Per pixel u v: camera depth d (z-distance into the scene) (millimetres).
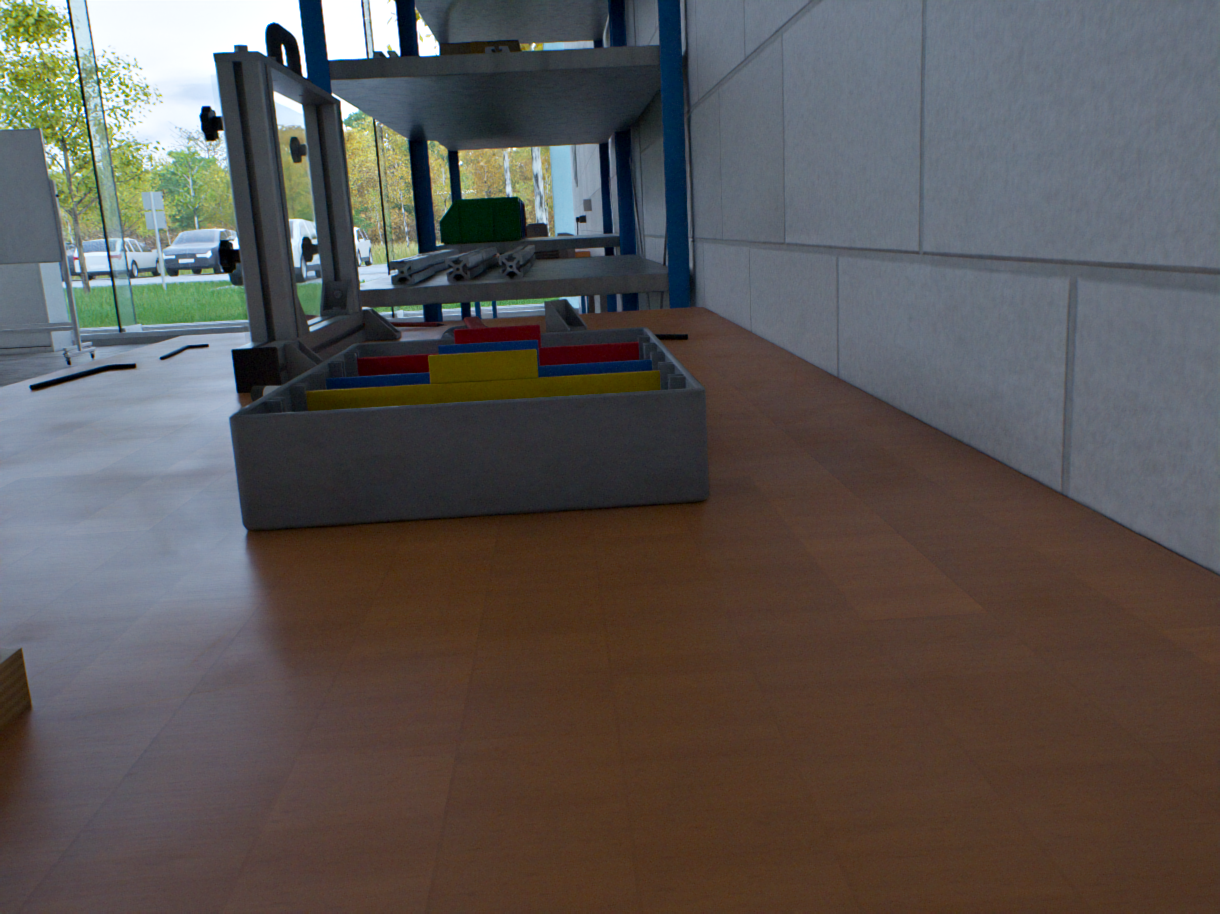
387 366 750
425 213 2877
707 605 375
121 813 259
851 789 251
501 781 263
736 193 1324
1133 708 284
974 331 592
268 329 1036
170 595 418
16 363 10559
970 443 607
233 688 327
